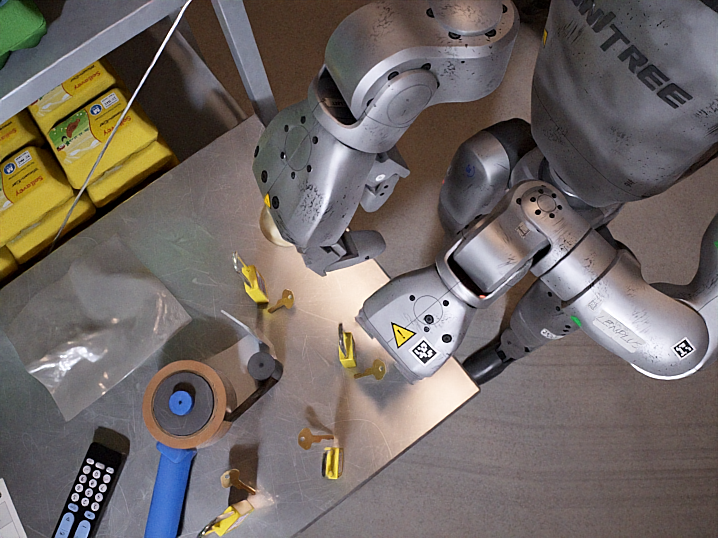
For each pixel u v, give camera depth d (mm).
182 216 775
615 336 411
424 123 1616
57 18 610
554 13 471
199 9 1814
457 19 268
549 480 1294
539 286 789
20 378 718
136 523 652
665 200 1491
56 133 788
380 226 1524
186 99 1041
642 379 1350
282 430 675
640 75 407
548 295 772
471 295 421
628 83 421
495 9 270
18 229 782
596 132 498
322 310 719
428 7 280
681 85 386
